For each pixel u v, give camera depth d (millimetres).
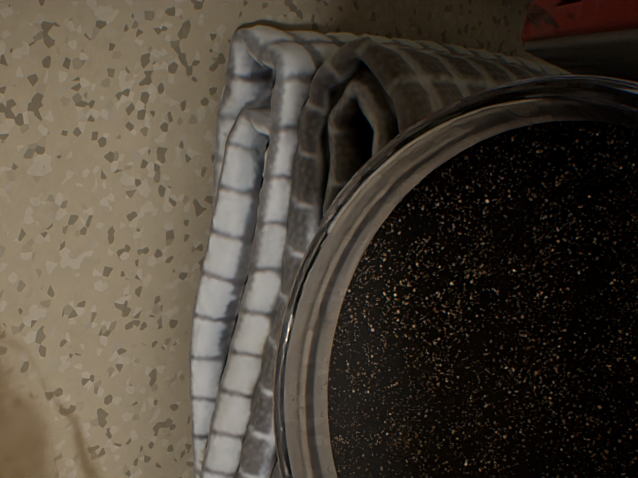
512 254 91
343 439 105
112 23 210
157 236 239
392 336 100
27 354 231
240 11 227
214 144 238
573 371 88
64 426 245
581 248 87
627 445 85
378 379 102
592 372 87
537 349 90
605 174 84
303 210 211
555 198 88
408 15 260
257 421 233
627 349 84
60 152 215
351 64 191
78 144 217
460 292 95
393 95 183
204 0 221
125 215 232
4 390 230
